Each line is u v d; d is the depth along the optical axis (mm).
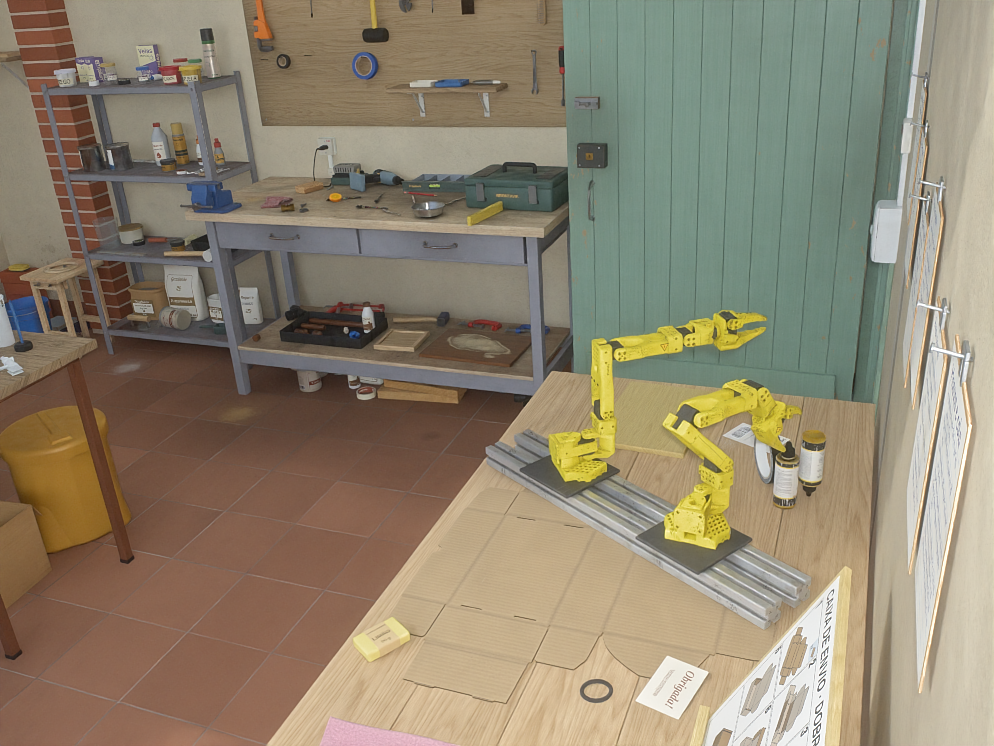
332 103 4163
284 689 2549
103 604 2942
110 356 4842
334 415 4057
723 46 3006
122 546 3107
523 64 3777
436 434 3840
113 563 3143
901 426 1235
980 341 561
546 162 3931
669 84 3116
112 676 2636
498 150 3987
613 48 3134
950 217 841
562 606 1482
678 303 3426
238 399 4266
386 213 3680
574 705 1291
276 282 4712
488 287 4280
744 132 3092
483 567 1588
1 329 2809
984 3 731
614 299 3512
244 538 3232
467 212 3617
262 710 2482
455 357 3895
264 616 2840
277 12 4077
